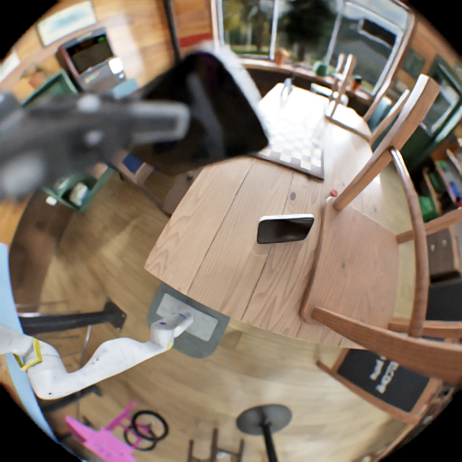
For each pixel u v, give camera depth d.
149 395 0.583
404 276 0.905
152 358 0.763
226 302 0.330
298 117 0.664
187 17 0.730
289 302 0.324
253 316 0.314
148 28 0.685
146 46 0.932
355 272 0.314
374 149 1.386
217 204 0.437
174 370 0.732
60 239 1.172
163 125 0.068
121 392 0.538
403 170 0.129
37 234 0.801
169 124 0.073
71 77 0.423
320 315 0.247
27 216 0.632
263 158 0.499
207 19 0.778
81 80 0.522
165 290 0.741
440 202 0.836
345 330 0.154
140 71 1.198
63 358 0.525
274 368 0.742
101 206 1.343
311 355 0.759
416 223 0.097
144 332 0.856
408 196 0.117
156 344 0.357
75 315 0.511
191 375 0.722
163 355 0.785
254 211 0.426
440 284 0.536
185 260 0.373
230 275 0.357
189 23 0.841
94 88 0.716
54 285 0.919
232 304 0.328
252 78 1.652
